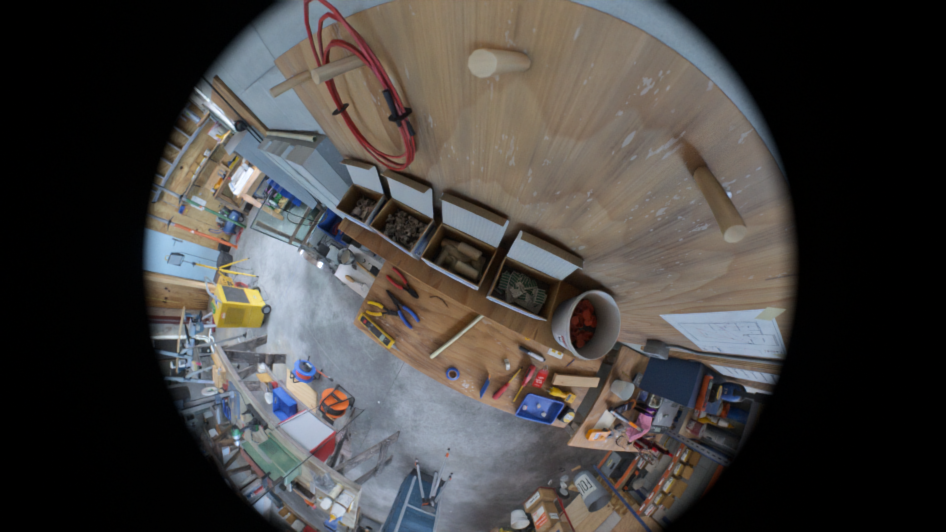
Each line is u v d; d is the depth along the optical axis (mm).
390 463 1117
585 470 1037
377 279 756
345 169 392
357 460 723
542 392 638
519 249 297
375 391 1361
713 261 83
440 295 742
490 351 688
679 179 68
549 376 656
